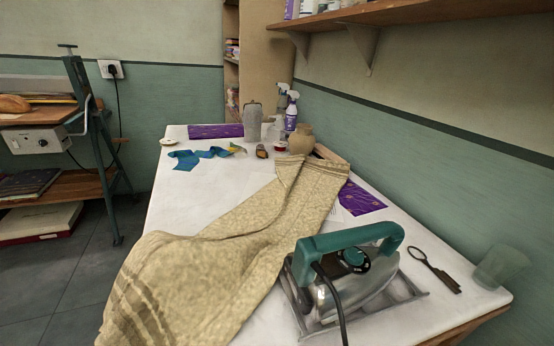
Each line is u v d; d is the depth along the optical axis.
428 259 0.482
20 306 1.092
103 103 1.526
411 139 0.602
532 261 0.402
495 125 0.432
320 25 0.730
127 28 1.384
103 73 1.427
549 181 0.372
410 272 0.449
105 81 1.487
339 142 0.906
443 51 0.506
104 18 1.329
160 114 1.698
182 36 1.491
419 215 0.603
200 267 0.340
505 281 0.441
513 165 0.413
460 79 0.480
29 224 1.408
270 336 0.332
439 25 0.508
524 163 0.399
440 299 0.402
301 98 1.179
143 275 0.301
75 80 1.124
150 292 0.300
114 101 1.562
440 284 0.430
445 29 0.497
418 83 0.569
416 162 0.595
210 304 0.338
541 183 0.381
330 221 0.570
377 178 0.732
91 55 1.397
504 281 0.443
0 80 1.045
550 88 0.361
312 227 0.526
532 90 0.380
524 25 0.382
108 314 0.301
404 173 0.634
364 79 0.742
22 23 1.237
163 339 0.307
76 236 1.498
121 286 0.310
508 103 0.411
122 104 1.586
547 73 0.363
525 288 0.414
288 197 0.643
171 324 0.314
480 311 0.392
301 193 0.666
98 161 1.302
